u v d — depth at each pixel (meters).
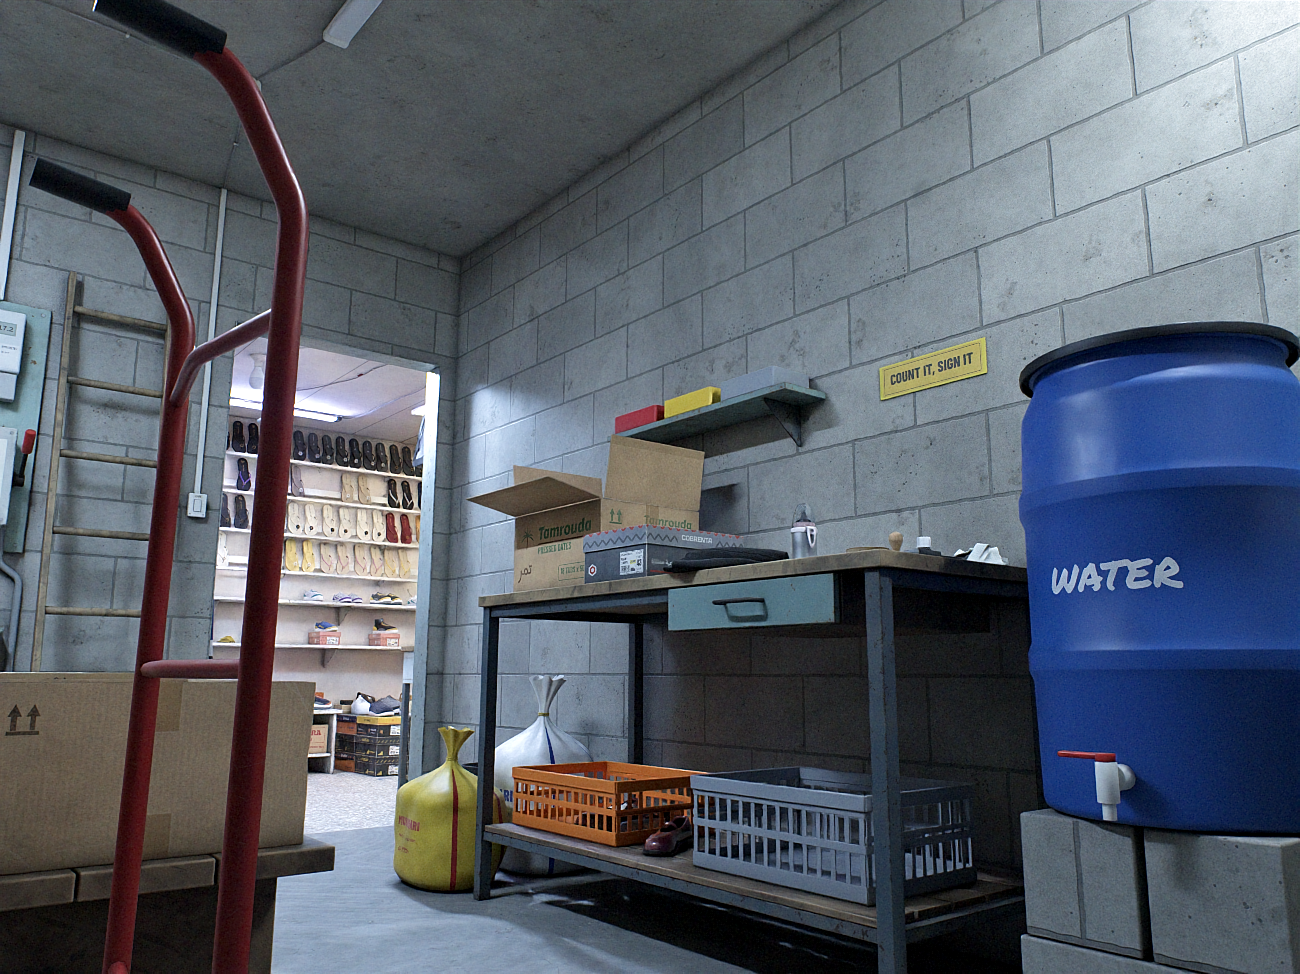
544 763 3.124
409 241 4.533
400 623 7.195
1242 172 1.973
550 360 3.969
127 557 3.638
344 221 4.335
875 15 2.802
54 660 3.447
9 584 3.394
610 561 2.487
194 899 1.208
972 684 2.312
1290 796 1.439
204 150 3.751
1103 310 2.168
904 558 1.840
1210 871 1.445
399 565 7.196
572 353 3.847
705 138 3.348
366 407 6.427
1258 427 1.540
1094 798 1.562
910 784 2.195
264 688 0.739
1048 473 1.702
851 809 1.873
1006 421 2.323
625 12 2.960
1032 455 1.758
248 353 5.351
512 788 3.103
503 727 3.922
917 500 2.495
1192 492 1.524
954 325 2.469
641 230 3.579
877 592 1.806
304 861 1.188
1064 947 1.597
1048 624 1.684
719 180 3.263
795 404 2.829
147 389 3.674
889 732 1.762
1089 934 1.571
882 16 2.781
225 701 1.185
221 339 0.865
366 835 3.877
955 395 2.442
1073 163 2.266
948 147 2.548
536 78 3.290
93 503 3.591
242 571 6.542
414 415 6.621
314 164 3.851
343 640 6.910
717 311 3.193
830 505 2.719
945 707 2.361
